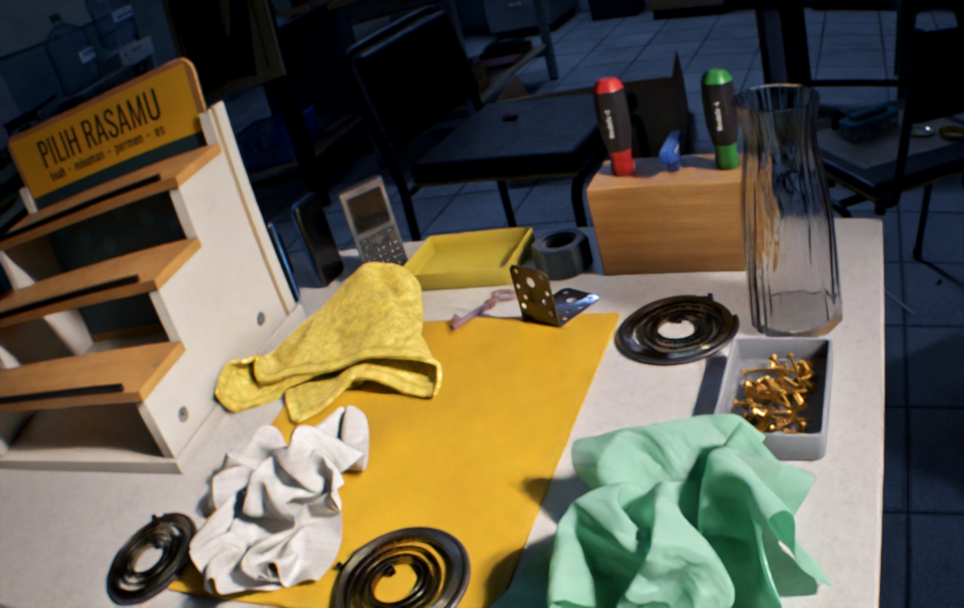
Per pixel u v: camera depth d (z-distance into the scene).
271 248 0.836
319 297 0.929
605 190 0.784
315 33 3.115
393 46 1.778
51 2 3.639
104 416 0.805
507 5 4.588
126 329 0.933
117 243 0.835
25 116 3.325
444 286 0.879
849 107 3.071
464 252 0.937
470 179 1.863
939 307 2.004
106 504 0.711
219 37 2.572
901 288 2.083
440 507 0.632
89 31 3.943
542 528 0.605
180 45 2.608
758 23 2.441
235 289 0.785
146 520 0.681
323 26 3.089
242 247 0.788
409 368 0.753
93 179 0.771
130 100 0.694
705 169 0.784
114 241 0.834
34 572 0.654
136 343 0.920
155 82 0.678
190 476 0.718
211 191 0.727
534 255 0.859
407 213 1.933
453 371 0.761
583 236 0.851
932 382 1.802
